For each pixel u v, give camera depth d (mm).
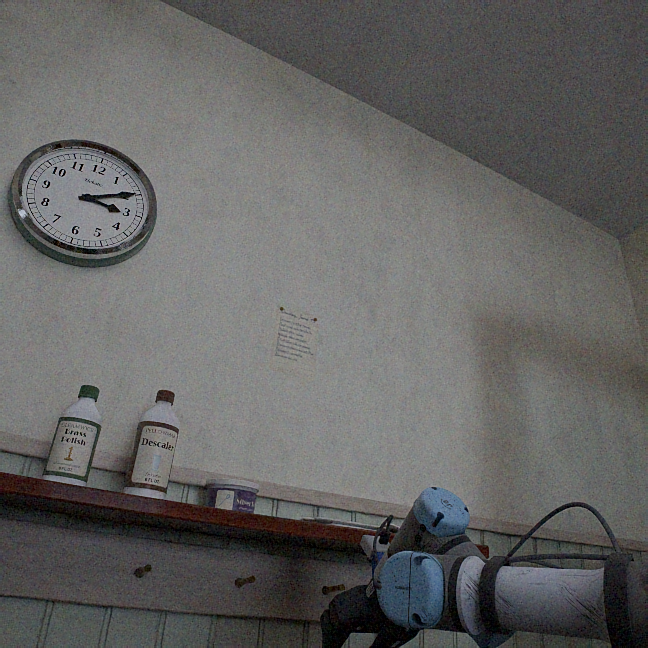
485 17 1242
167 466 742
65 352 849
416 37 1306
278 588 849
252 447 943
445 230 1451
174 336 952
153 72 1166
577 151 1590
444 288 1356
